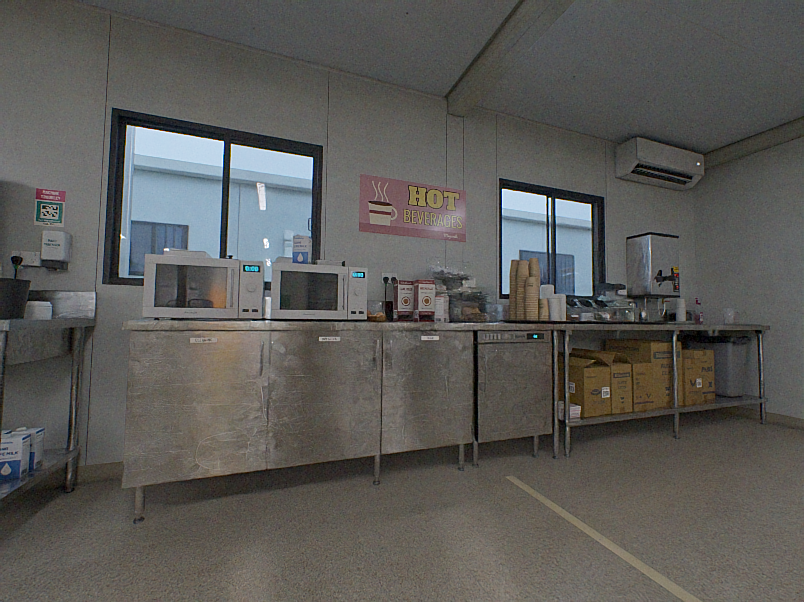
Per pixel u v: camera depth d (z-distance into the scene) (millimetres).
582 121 3067
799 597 1161
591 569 1279
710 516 1637
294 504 1694
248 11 2001
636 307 3312
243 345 1654
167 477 1526
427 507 1683
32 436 1556
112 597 1124
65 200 1894
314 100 2393
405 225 2584
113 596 1128
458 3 1934
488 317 2562
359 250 2460
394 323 1894
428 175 2676
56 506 1650
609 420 2448
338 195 2423
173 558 1308
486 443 2558
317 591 1160
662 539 1460
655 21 2034
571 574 1252
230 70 2213
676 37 2146
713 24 2049
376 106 2550
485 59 2255
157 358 1531
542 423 2221
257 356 1674
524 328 2197
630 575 1251
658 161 3273
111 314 1945
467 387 2069
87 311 1874
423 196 2646
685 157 3415
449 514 1625
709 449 2496
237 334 1647
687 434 2821
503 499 1767
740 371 3184
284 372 1713
